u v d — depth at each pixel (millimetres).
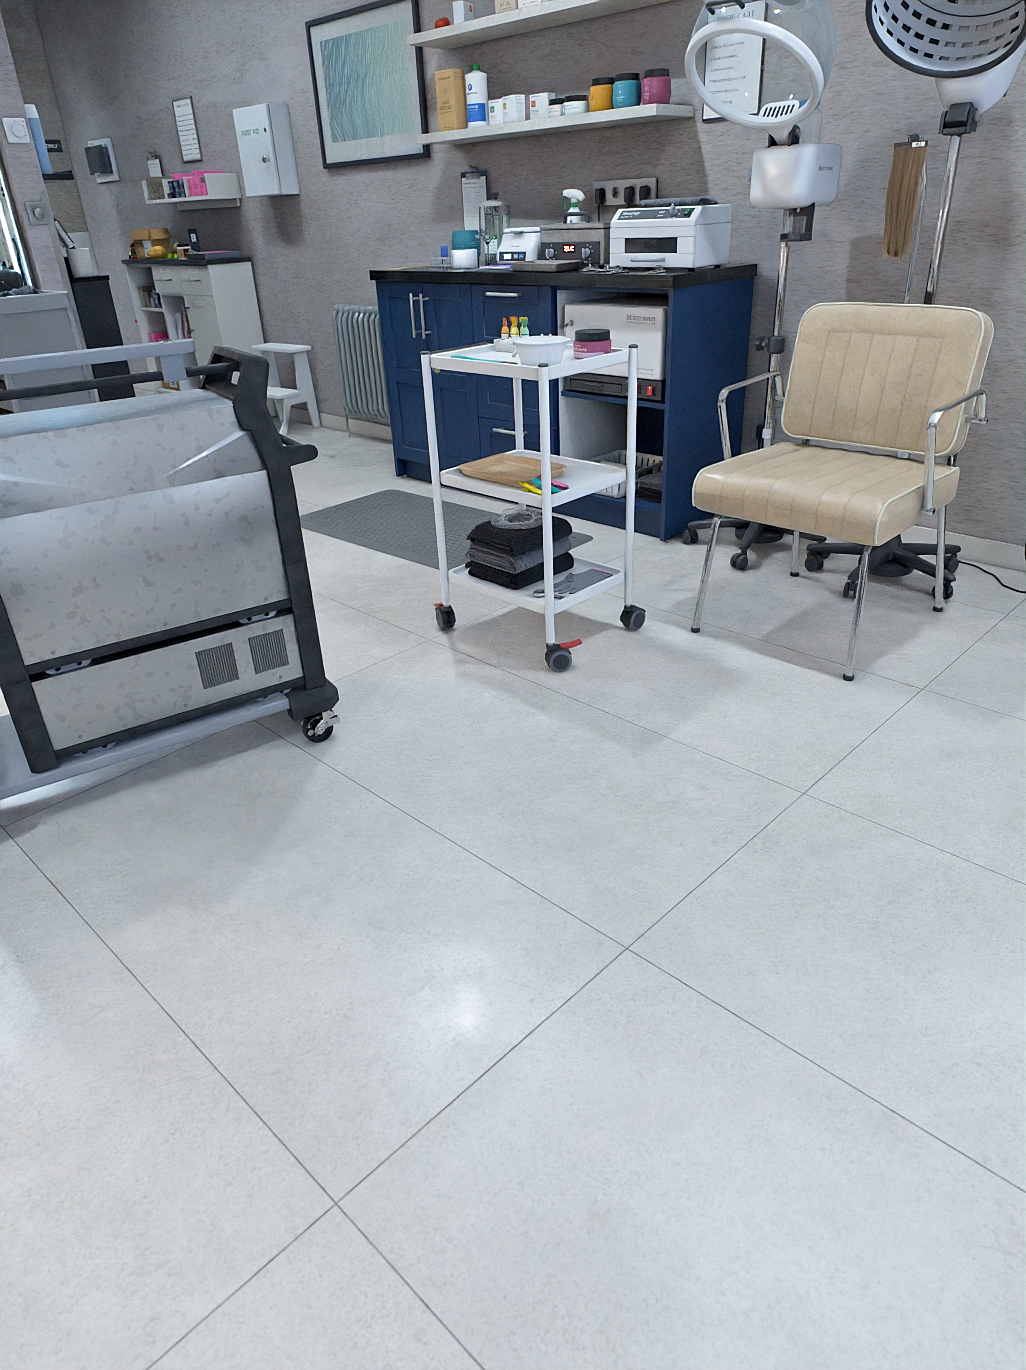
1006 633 2511
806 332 2514
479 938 1549
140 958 1541
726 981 1440
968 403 2292
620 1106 1249
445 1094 1278
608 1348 986
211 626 1912
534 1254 1078
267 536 1905
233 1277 1069
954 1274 1038
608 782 1949
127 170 5862
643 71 3188
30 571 1678
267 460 1840
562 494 2242
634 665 2435
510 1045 1348
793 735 2086
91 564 1733
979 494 2923
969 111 2271
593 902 1616
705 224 2924
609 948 1515
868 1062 1295
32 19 5933
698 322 3015
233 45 4675
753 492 2289
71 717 1823
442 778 1990
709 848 1736
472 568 2585
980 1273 1038
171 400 1861
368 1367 980
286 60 4439
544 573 2293
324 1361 987
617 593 2888
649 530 3361
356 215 4498
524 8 3179
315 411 5303
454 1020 1394
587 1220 1111
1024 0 1982
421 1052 1344
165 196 5296
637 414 3723
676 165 3231
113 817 1912
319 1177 1176
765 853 1716
